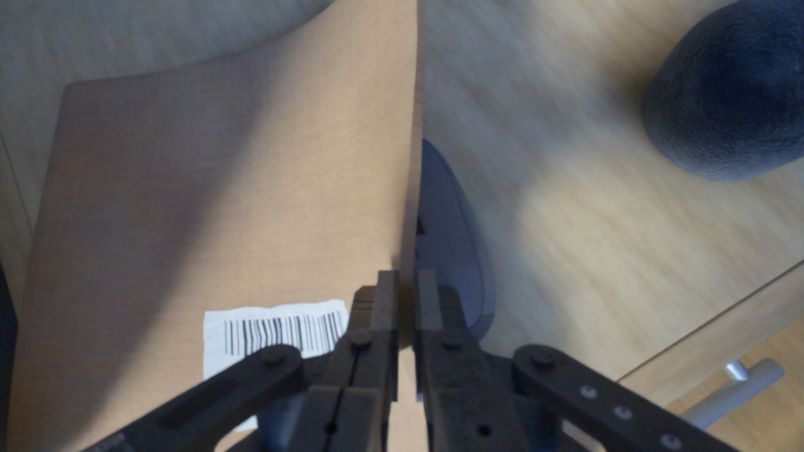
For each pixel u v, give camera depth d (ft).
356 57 0.567
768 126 0.529
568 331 0.611
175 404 0.261
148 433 0.240
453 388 0.269
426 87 0.749
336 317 0.580
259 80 0.707
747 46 0.526
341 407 0.233
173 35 0.818
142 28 0.827
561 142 0.701
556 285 0.632
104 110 0.757
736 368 0.815
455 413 0.227
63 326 0.643
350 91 0.567
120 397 0.606
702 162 0.621
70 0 0.861
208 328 0.629
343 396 0.241
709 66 0.551
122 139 0.737
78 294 0.657
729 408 0.793
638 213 0.657
